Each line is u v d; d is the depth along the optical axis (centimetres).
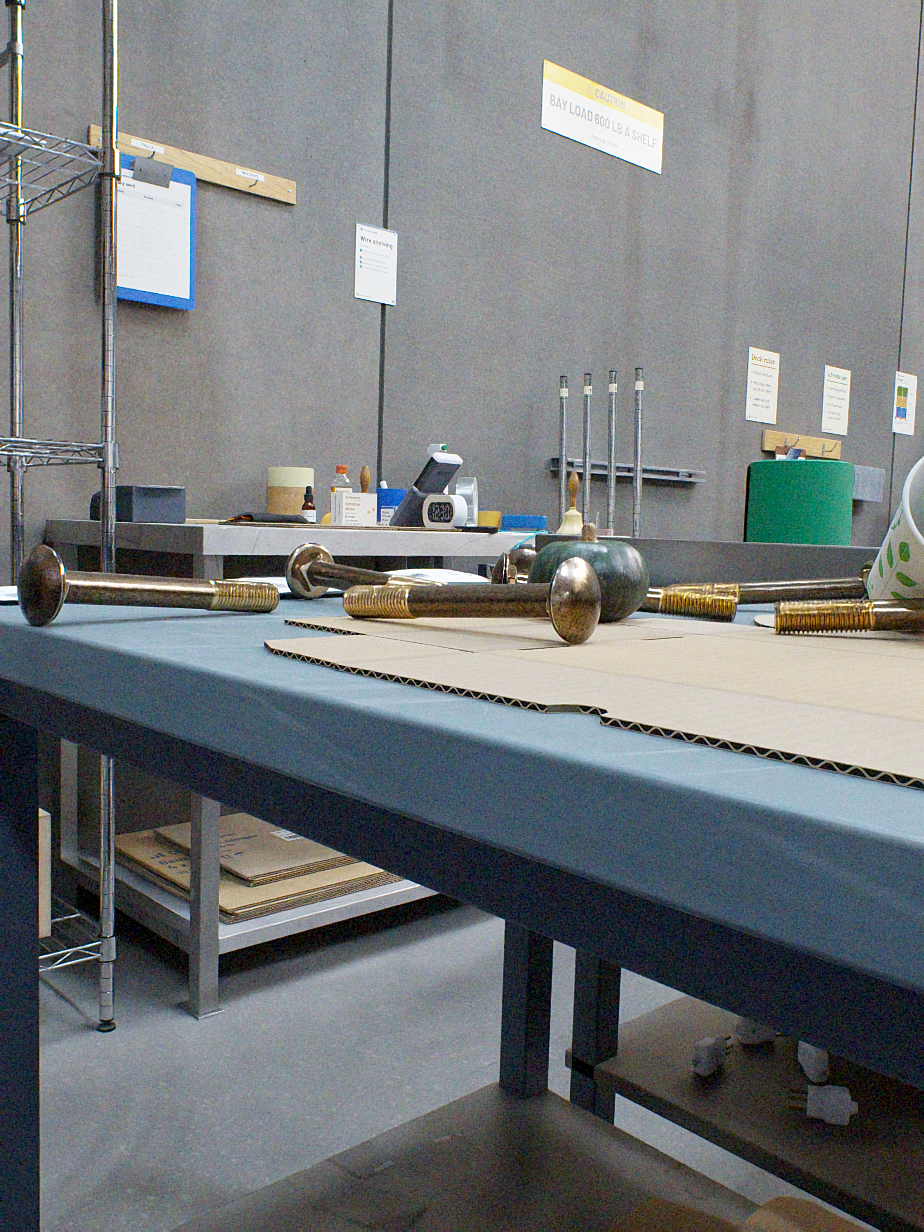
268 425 277.9
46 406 239.2
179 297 255.5
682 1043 131.1
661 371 385.6
